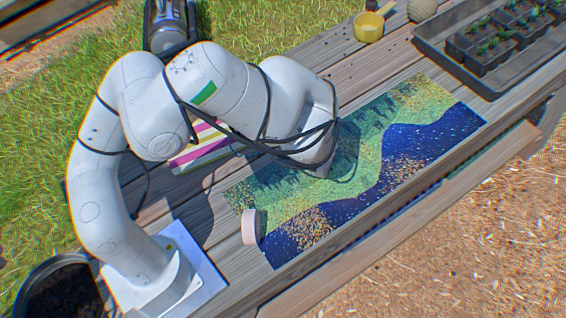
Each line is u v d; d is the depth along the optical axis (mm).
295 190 889
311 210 857
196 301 765
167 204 914
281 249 817
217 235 854
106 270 742
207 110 485
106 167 634
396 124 952
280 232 838
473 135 908
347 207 850
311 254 818
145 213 908
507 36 966
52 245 1584
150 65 527
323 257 889
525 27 993
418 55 1071
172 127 478
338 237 859
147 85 495
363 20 1146
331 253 901
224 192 910
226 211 884
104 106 573
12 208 1739
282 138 574
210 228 866
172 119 472
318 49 1133
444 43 1081
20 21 2373
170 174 959
